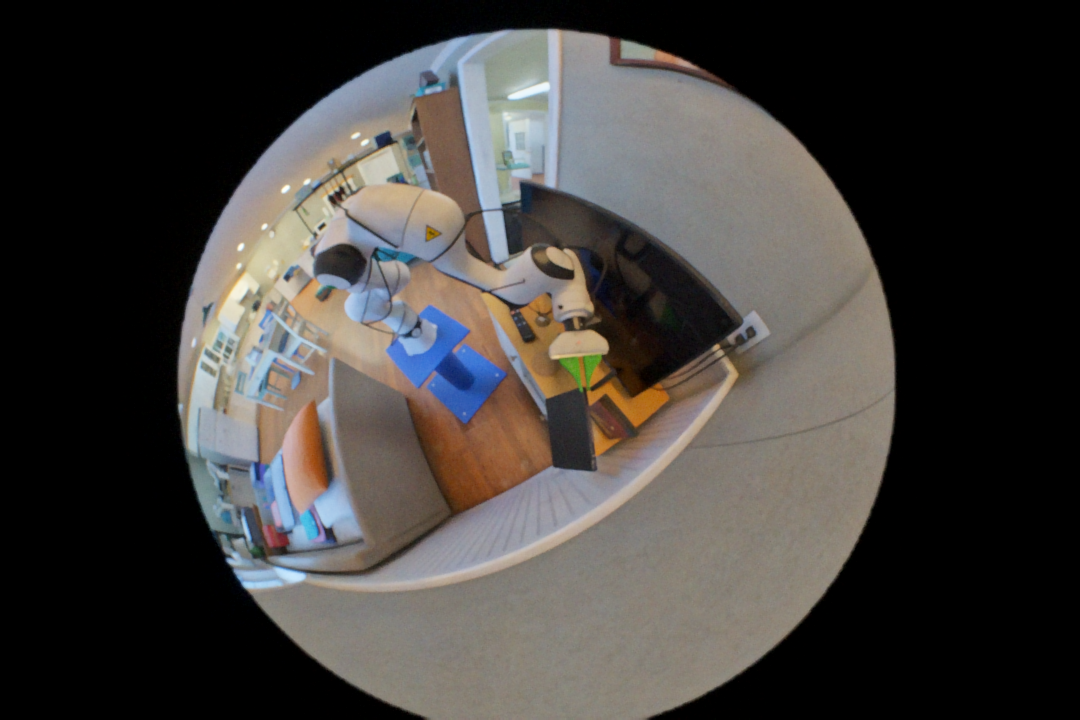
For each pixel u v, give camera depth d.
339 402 0.538
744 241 0.168
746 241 0.163
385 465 0.652
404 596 0.153
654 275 0.273
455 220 0.196
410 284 1.703
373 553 0.306
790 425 0.089
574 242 0.402
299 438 0.342
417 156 1.307
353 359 1.376
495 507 0.739
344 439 0.488
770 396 0.159
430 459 1.082
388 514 0.493
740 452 0.146
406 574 0.248
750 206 0.102
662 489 0.220
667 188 0.231
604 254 0.348
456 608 0.126
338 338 1.496
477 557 0.284
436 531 0.690
